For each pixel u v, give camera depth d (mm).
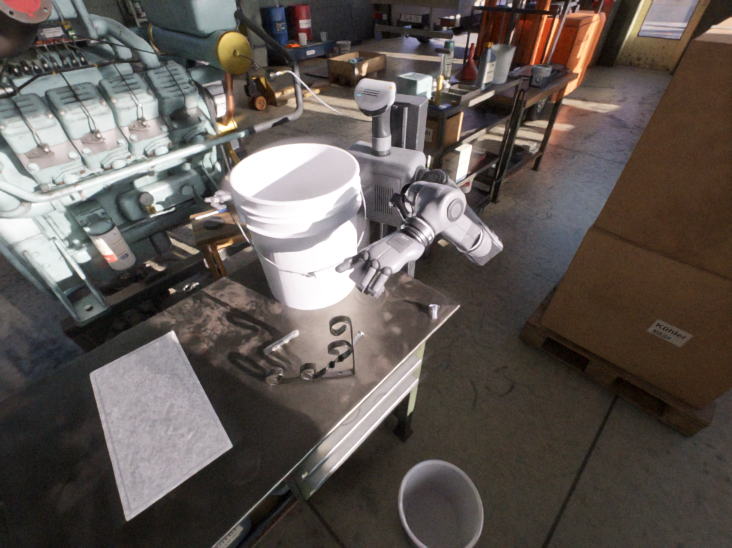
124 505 625
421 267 2384
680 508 1334
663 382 1512
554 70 2787
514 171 2970
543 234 2622
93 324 1495
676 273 1263
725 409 1610
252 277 1064
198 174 1785
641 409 1620
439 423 1596
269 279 939
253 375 816
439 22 6004
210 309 972
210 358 853
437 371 1793
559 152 3652
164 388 794
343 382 796
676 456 1469
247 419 739
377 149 1152
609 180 3194
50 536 597
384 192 1190
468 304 2125
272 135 4199
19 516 619
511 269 2346
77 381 816
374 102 996
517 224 2725
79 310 1466
